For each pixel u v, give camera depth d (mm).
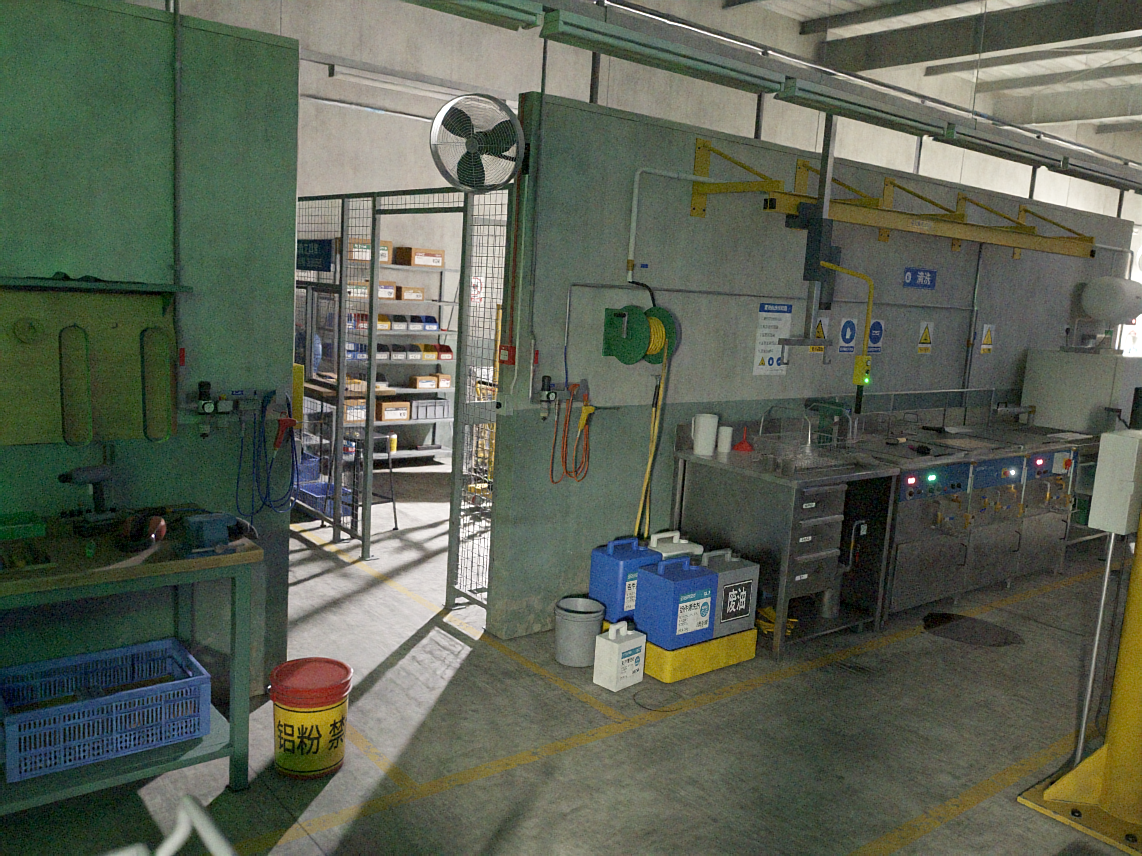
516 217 4420
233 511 3742
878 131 12692
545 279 4512
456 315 9064
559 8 3255
